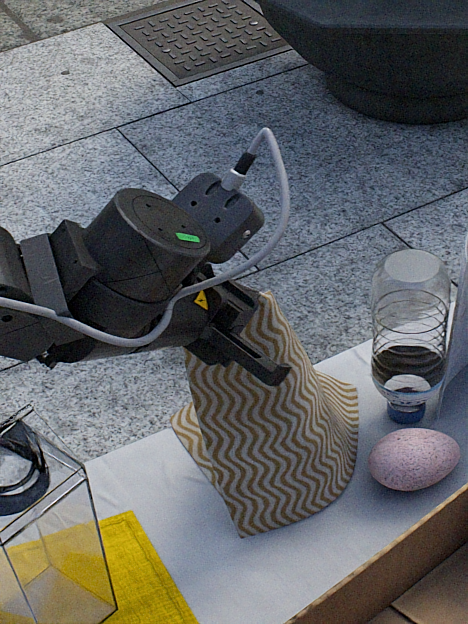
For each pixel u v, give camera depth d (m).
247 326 0.895
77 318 0.699
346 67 2.528
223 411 0.944
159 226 0.692
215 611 0.948
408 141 2.691
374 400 1.136
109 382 2.129
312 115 2.781
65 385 2.124
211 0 3.228
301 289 2.315
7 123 2.785
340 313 2.259
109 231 0.683
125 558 0.992
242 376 0.922
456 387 1.146
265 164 2.636
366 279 2.333
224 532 1.015
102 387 2.119
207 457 1.081
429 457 1.016
